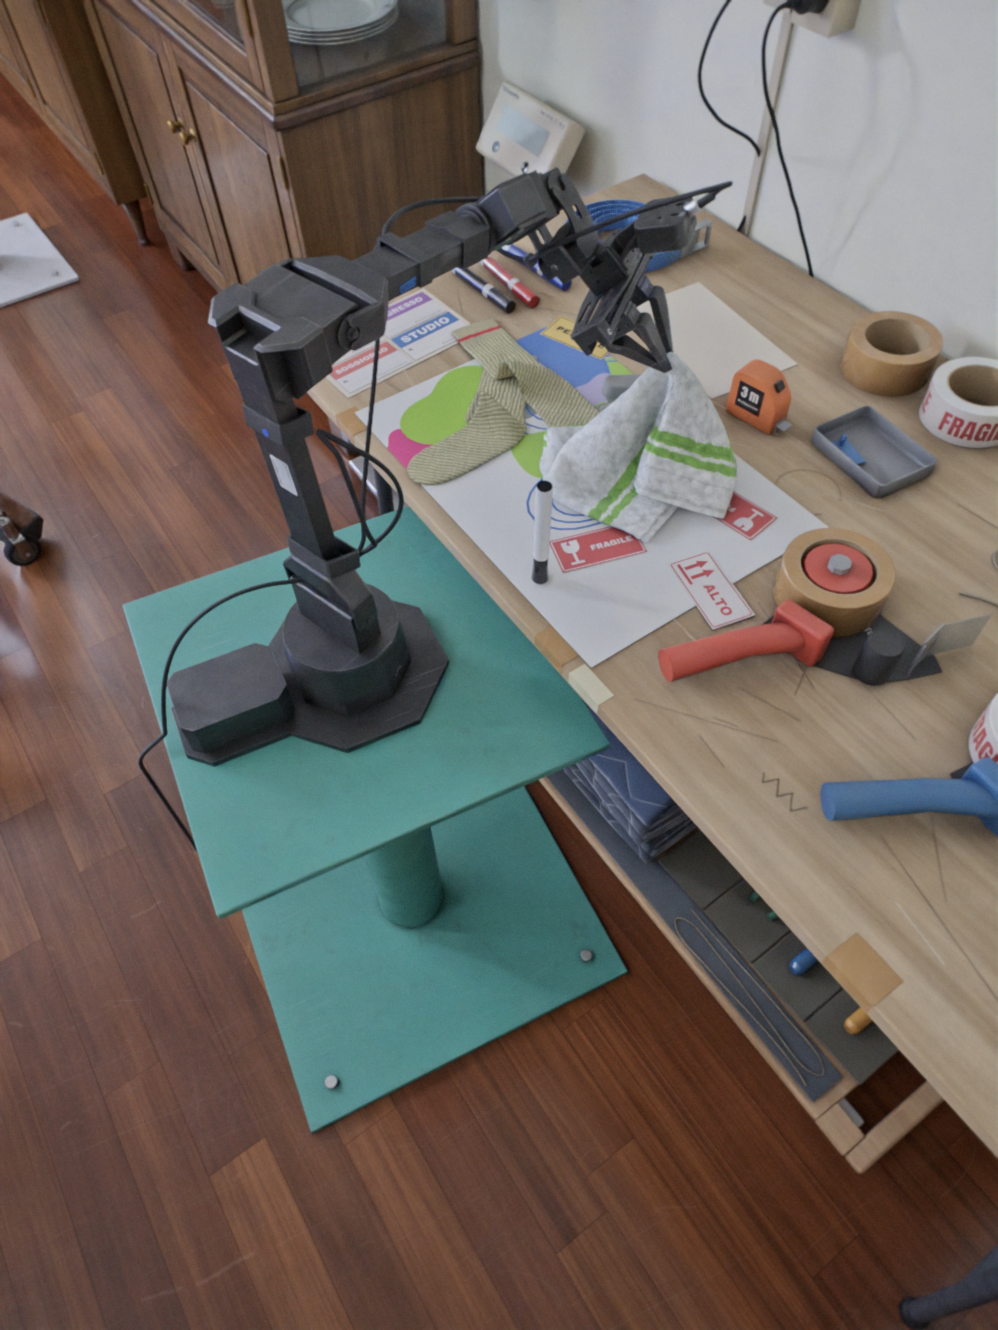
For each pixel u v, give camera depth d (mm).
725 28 1297
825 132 1240
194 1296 1288
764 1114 1392
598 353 1249
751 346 1248
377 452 1152
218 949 1565
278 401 717
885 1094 1404
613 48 1488
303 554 884
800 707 912
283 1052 1465
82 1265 1314
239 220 2093
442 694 1027
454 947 1540
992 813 807
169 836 1691
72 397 2445
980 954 767
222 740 978
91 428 2370
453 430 1169
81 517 2183
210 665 994
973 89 1063
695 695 924
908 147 1155
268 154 1773
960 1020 737
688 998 1492
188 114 2034
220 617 1103
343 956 1538
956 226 1150
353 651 964
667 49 1398
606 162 1623
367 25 1723
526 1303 1269
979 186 1105
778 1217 1317
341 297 704
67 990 1535
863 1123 1382
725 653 907
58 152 3219
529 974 1510
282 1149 1386
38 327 2631
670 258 1361
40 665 1930
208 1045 1476
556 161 1588
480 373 1235
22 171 3147
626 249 880
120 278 2765
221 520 2163
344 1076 1430
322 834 932
